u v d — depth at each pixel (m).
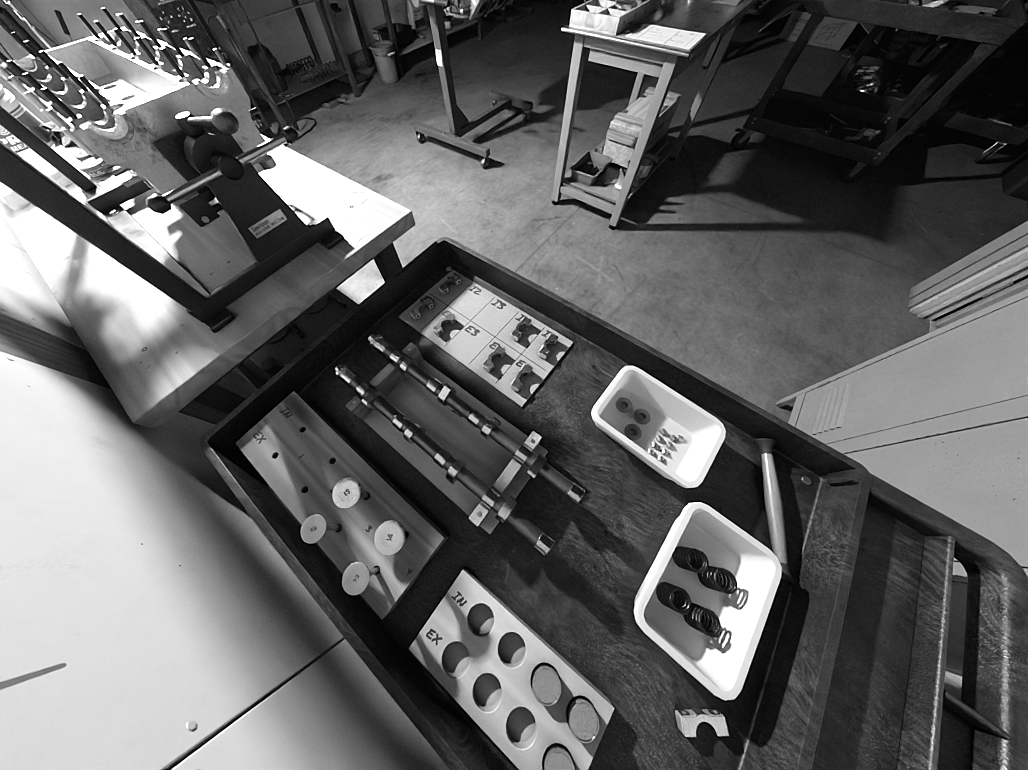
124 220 0.693
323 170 0.777
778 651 0.394
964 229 1.859
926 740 0.316
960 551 0.406
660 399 0.546
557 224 1.987
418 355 0.603
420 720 0.336
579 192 1.919
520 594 0.443
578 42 1.348
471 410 0.504
